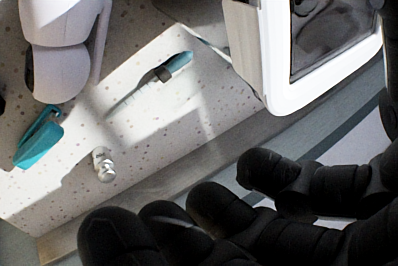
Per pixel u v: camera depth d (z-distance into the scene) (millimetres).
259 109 483
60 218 406
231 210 91
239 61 135
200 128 435
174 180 429
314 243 67
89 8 181
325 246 64
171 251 69
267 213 91
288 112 151
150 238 52
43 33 172
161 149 421
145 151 406
